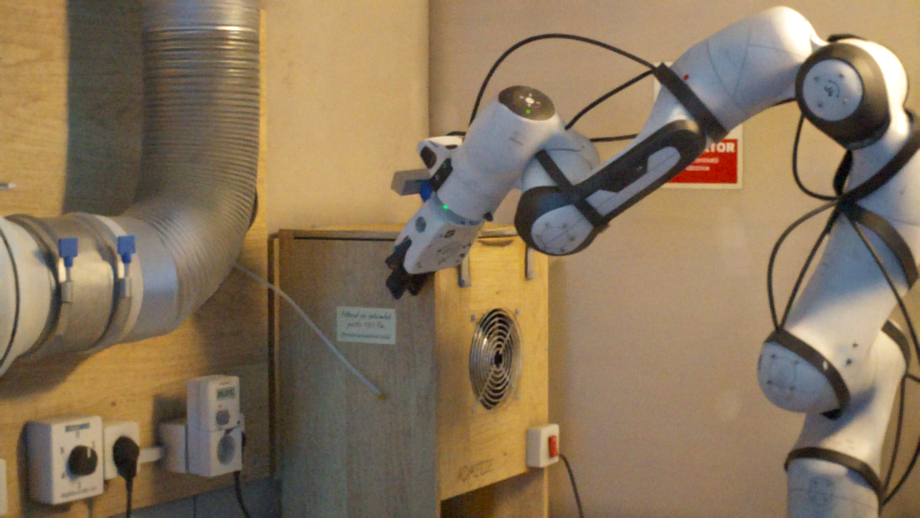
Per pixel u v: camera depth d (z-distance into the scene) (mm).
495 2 2592
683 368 2404
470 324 2208
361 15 2490
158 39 1871
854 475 1726
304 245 2247
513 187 1947
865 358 1709
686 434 2400
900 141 1678
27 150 1845
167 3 1864
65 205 1899
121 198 1986
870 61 1653
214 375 2051
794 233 2307
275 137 2296
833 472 1728
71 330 1643
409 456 2148
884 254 1691
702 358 2387
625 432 2457
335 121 2427
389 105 2558
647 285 2439
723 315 2369
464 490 2191
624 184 1809
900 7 2217
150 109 1882
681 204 2409
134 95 2009
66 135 1902
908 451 2204
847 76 1643
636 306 2449
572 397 2510
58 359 1884
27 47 1846
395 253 2019
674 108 1787
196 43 1855
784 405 1702
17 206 1830
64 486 1823
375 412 2179
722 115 1787
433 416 2127
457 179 1932
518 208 1858
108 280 1674
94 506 1931
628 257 2458
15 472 1817
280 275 2271
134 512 2022
